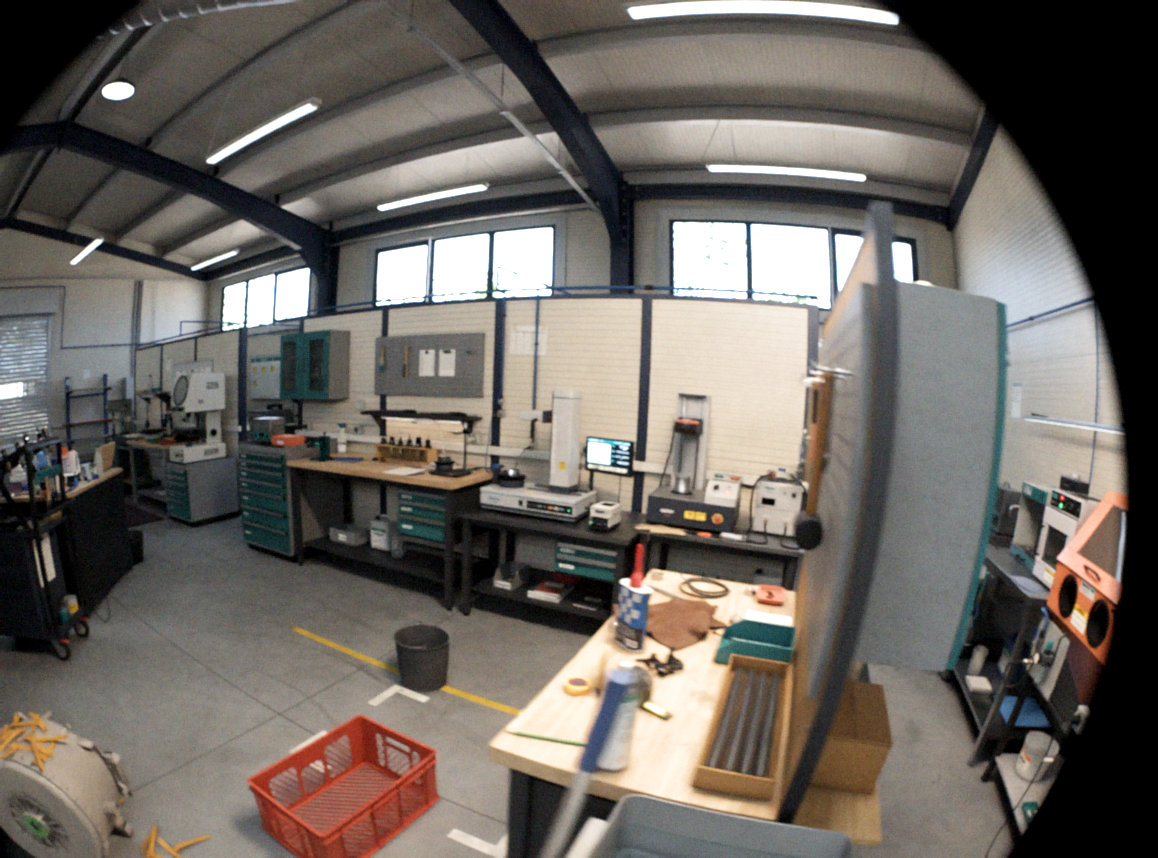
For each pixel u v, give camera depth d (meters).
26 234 5.939
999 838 1.180
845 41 2.368
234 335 5.641
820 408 0.845
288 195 6.804
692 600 1.604
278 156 5.739
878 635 0.761
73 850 1.054
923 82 2.515
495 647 3.264
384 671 2.904
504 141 5.082
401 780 1.693
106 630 2.891
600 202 5.339
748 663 1.214
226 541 5.005
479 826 1.783
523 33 3.236
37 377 6.898
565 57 3.744
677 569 3.705
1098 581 1.017
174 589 3.716
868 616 0.767
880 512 0.601
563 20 3.222
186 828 1.510
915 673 2.649
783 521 2.827
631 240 5.956
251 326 9.478
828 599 0.731
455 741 2.320
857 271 0.727
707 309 3.300
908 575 0.724
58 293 6.684
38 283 6.491
